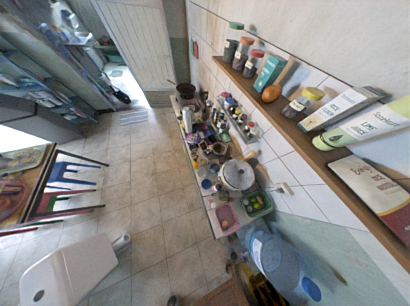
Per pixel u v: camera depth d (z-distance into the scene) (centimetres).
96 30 292.9
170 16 132.7
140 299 98.5
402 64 23.2
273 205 78.0
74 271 59.9
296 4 36.1
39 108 138.3
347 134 25.6
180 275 108.8
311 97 30.9
